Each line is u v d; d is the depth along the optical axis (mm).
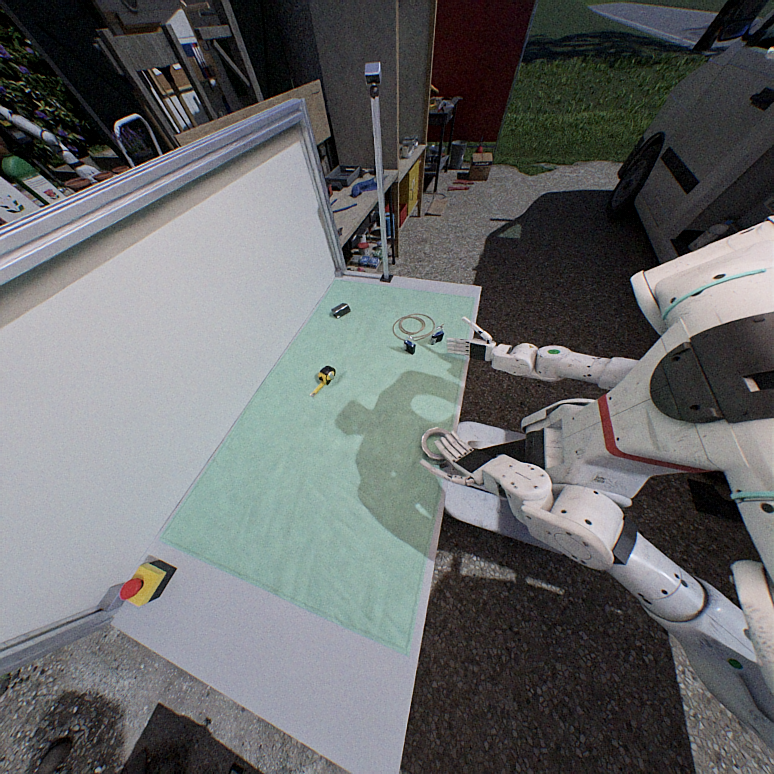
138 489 577
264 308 822
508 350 761
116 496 536
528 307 2096
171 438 624
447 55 3126
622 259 2367
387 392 846
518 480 402
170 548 634
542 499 374
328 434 776
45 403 400
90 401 453
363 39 1397
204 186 546
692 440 226
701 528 1179
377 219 2680
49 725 981
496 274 2378
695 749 845
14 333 353
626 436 308
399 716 456
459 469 550
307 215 913
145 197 426
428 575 566
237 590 576
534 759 857
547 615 1053
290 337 1007
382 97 1585
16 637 437
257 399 868
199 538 641
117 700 1005
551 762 851
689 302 261
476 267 2464
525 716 909
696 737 858
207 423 719
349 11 1326
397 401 823
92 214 378
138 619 560
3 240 306
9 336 350
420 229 2967
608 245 2510
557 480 459
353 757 434
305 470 719
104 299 436
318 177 867
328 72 1558
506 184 3502
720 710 886
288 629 533
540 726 895
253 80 1616
